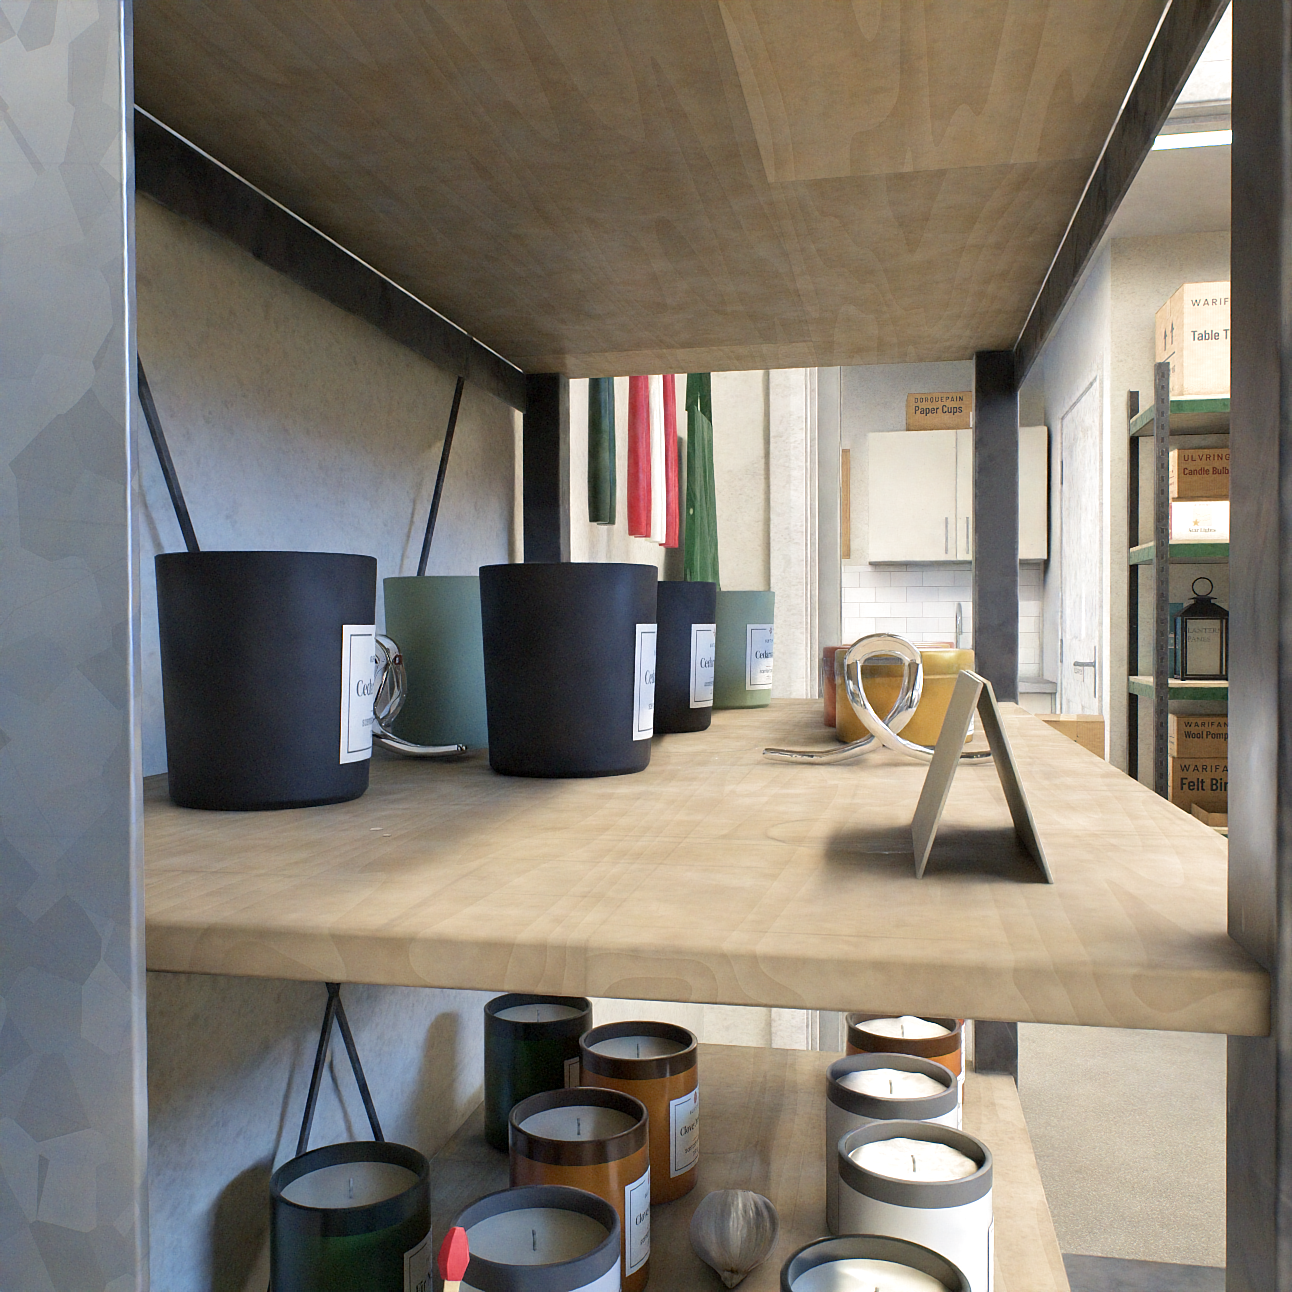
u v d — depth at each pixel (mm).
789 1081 995
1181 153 3296
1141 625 4023
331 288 703
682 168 595
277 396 681
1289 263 214
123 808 225
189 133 549
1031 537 5510
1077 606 4829
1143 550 3758
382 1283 587
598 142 562
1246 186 236
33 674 228
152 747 566
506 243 709
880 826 385
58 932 228
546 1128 702
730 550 2203
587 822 396
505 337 940
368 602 451
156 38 461
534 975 249
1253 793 232
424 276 775
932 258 743
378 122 539
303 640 425
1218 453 3780
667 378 1521
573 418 1315
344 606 436
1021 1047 3338
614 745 515
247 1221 649
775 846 351
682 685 721
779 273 773
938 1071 766
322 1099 734
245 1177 647
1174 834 368
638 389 1344
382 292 773
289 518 694
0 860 230
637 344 965
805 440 2172
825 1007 237
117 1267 227
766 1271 703
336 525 753
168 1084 578
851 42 467
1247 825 235
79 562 225
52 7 224
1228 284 3561
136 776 225
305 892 293
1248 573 235
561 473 1076
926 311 868
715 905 277
